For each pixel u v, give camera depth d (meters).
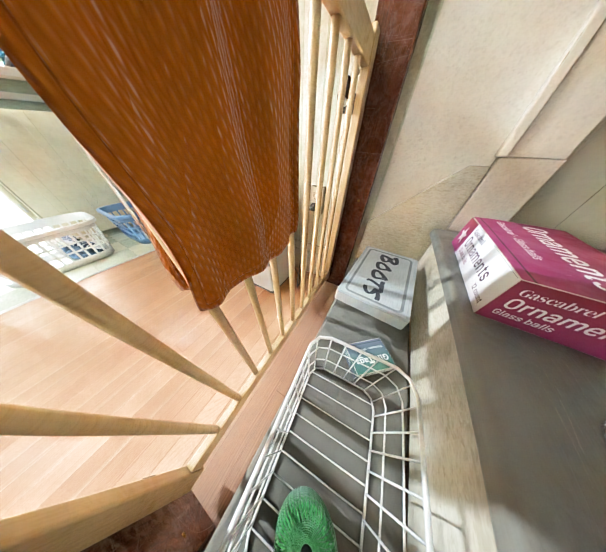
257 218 0.181
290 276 0.385
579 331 0.174
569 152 0.297
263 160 0.159
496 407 0.144
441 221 0.473
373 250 0.539
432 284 0.402
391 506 0.209
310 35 0.178
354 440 0.260
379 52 0.331
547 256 0.220
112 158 0.076
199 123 0.103
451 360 0.241
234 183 0.138
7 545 0.095
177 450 0.376
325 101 0.253
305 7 0.371
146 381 0.490
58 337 0.603
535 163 0.324
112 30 0.065
